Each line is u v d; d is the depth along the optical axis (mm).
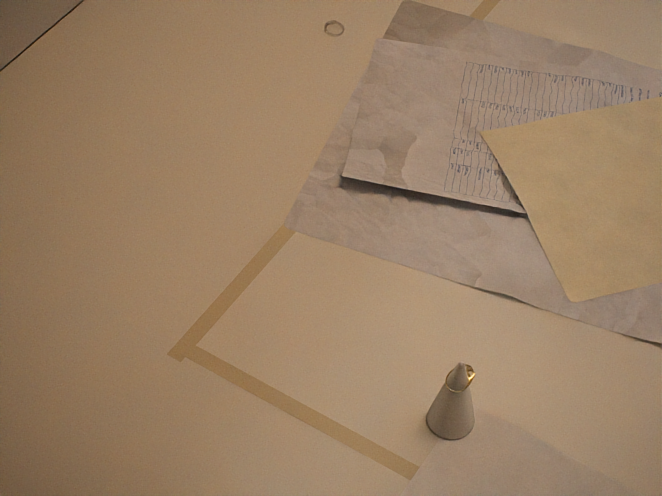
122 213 1267
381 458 1117
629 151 1348
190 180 1297
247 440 1122
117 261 1232
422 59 1417
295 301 1214
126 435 1119
